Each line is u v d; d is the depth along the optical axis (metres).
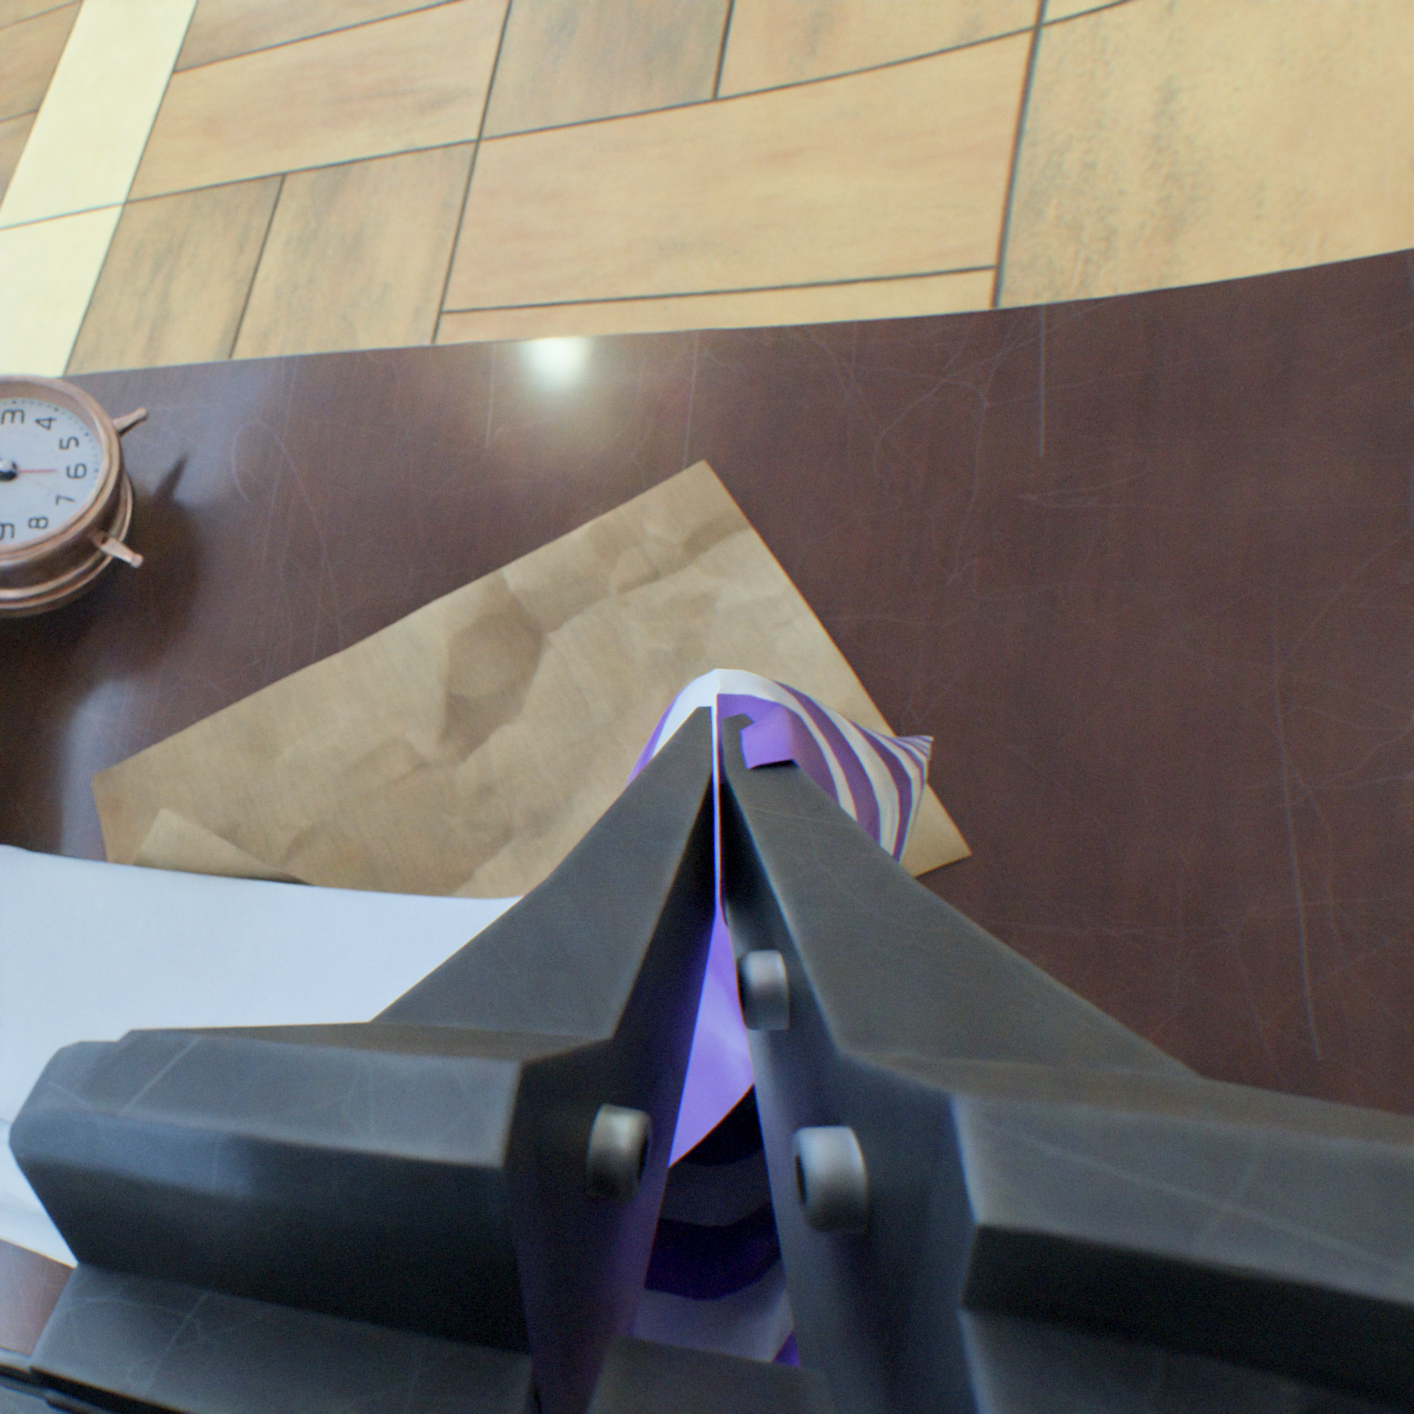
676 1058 0.091
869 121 1.149
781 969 0.075
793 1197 0.078
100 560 0.494
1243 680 0.282
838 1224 0.057
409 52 1.552
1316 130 0.941
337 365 0.483
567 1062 0.058
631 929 0.077
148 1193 0.059
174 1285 0.065
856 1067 0.056
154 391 0.537
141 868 0.379
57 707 0.503
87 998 0.359
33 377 0.490
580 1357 0.070
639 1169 0.064
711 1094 0.116
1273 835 0.270
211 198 1.667
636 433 0.399
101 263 1.751
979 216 1.056
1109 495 0.311
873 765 0.143
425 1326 0.057
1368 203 0.905
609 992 0.071
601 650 0.378
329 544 0.455
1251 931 0.266
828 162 1.159
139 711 0.479
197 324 1.590
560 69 1.397
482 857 0.379
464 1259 0.051
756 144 1.212
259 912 0.329
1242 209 0.945
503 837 0.378
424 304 1.390
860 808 0.125
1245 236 0.937
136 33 1.926
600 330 1.245
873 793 0.135
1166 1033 0.268
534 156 1.373
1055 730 0.300
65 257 1.804
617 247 1.267
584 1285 0.068
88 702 0.495
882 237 1.101
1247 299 0.311
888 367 0.357
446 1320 0.055
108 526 0.490
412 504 0.441
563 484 0.409
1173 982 0.270
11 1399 0.059
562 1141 0.058
